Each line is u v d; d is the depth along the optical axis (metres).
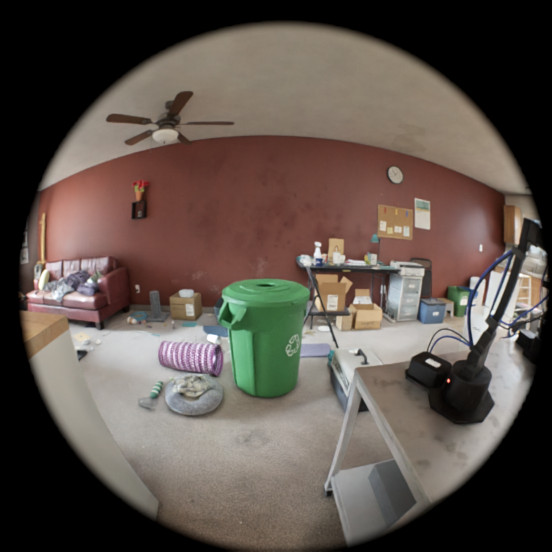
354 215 3.088
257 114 2.123
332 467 0.732
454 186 3.012
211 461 0.972
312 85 1.491
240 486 0.832
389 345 2.358
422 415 0.406
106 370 1.600
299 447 1.123
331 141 2.833
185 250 3.082
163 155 2.740
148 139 2.347
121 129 1.804
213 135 2.651
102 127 1.564
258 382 1.535
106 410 1.139
